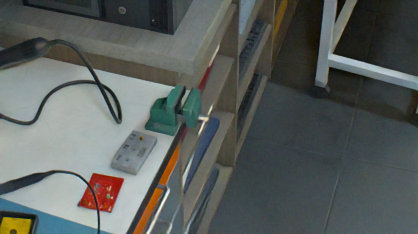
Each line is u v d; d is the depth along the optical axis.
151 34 1.525
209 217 2.173
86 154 1.321
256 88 2.624
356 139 2.530
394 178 2.368
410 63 2.852
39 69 1.522
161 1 1.477
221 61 2.057
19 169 1.292
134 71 1.536
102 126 1.379
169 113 1.338
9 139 1.355
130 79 1.488
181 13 1.546
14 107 1.428
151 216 1.388
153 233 1.425
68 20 1.575
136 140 1.325
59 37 1.552
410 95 2.699
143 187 1.253
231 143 2.278
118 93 1.454
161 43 1.500
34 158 1.314
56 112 1.414
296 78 2.813
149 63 1.500
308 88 2.763
